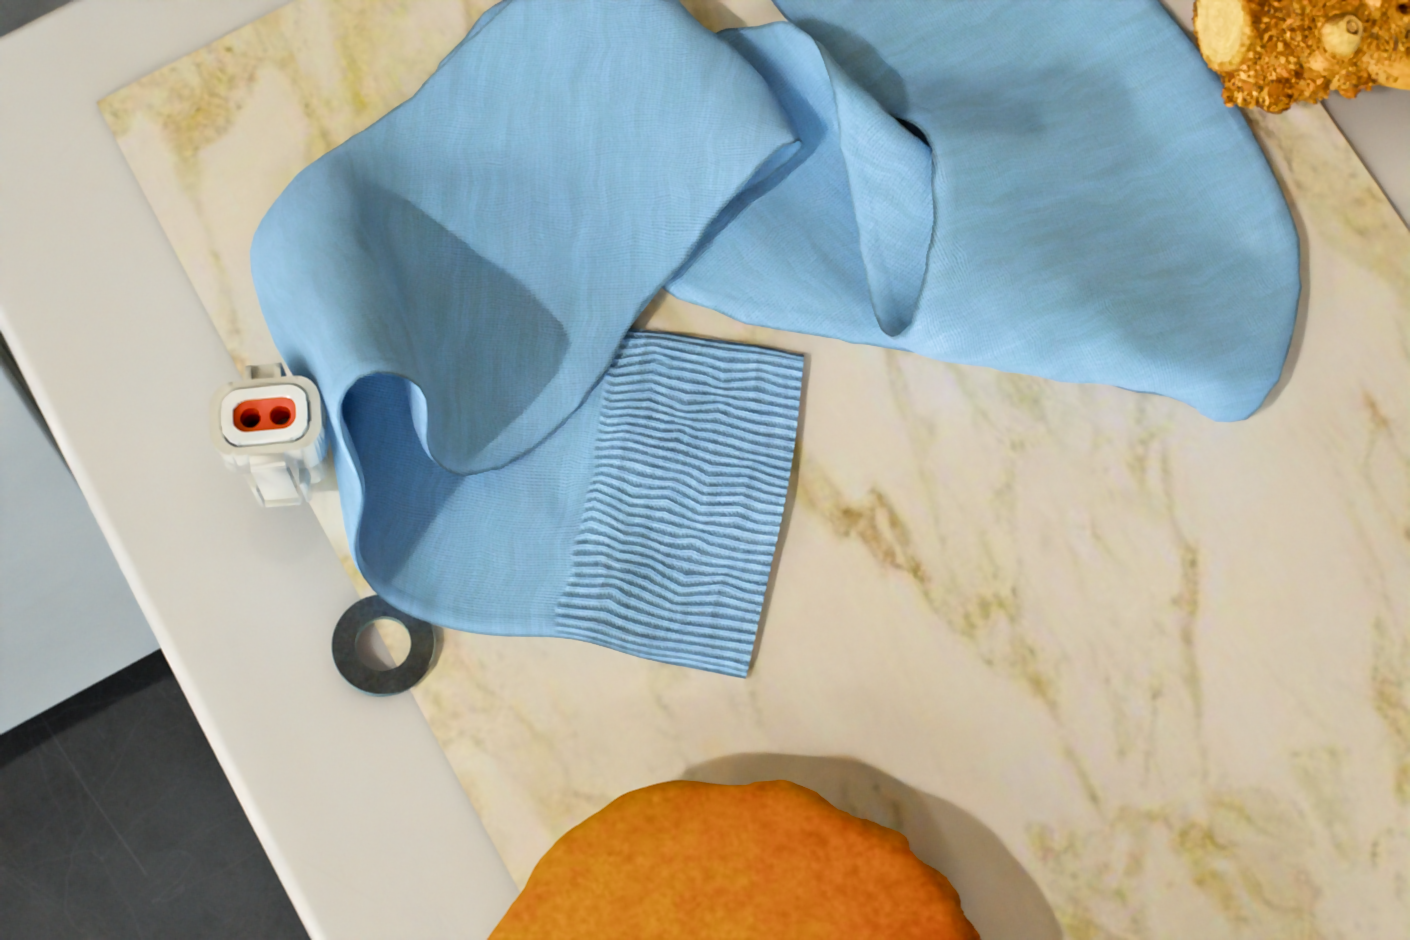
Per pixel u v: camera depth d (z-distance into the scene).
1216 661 0.546
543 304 0.567
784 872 0.511
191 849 1.287
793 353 0.566
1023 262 0.557
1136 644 0.547
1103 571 0.552
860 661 0.547
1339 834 0.535
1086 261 0.560
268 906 1.278
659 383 0.561
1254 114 0.584
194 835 1.289
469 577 0.550
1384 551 0.553
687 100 0.569
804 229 0.573
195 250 0.576
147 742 1.303
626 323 0.565
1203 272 0.566
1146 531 0.555
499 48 0.583
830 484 0.559
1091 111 0.578
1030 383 0.565
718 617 0.548
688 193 0.566
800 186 0.577
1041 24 0.588
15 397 0.943
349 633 0.547
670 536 0.552
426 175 0.576
